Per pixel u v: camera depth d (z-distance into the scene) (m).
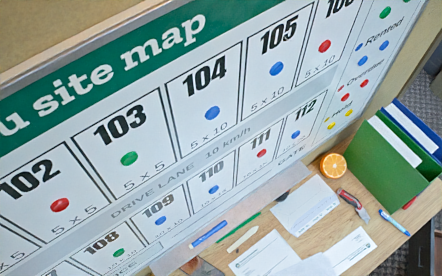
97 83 0.455
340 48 0.822
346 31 0.775
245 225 1.428
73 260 0.802
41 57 0.384
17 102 0.400
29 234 0.614
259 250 1.386
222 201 1.144
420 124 1.277
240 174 1.055
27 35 0.364
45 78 0.400
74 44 0.392
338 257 1.374
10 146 0.441
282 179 1.296
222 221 1.214
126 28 0.411
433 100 2.648
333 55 0.828
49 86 0.412
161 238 1.056
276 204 1.464
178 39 0.485
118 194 0.703
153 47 0.468
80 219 0.685
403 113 1.315
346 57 0.883
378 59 1.040
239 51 0.592
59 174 0.544
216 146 0.812
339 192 1.469
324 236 1.410
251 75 0.672
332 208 1.457
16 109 0.406
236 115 0.758
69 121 0.474
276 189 1.280
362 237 1.407
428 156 1.211
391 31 0.938
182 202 0.942
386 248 1.390
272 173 1.252
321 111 1.075
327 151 1.580
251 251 1.384
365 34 0.849
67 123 0.474
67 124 0.476
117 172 0.641
